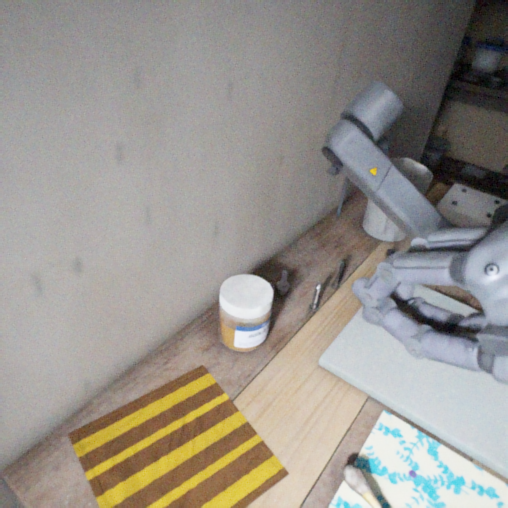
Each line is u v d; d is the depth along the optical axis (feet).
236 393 2.340
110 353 2.221
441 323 1.237
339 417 2.281
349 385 2.451
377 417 2.302
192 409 2.235
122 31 1.494
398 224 2.494
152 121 1.781
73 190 1.610
